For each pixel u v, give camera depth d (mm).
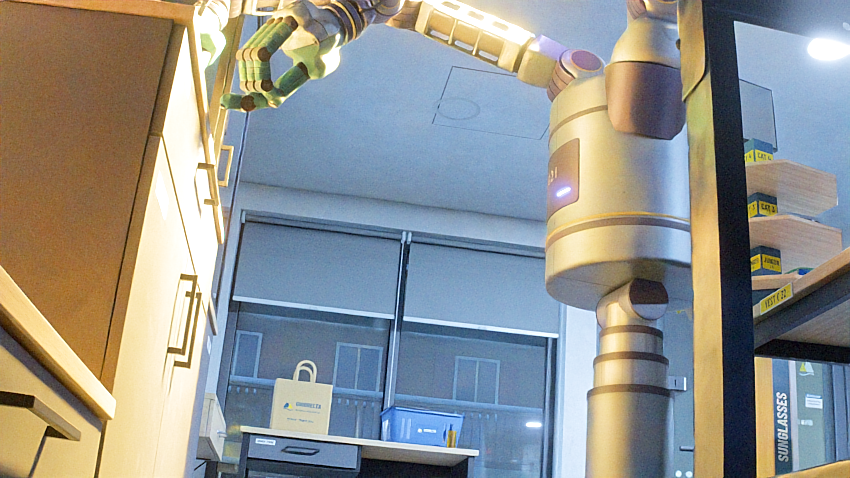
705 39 738
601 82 1832
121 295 1109
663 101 1757
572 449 5555
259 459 4709
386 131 5023
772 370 2589
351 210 5853
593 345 5801
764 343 2056
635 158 1748
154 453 1459
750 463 675
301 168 5551
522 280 5948
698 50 747
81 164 1154
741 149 768
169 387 1555
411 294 5799
